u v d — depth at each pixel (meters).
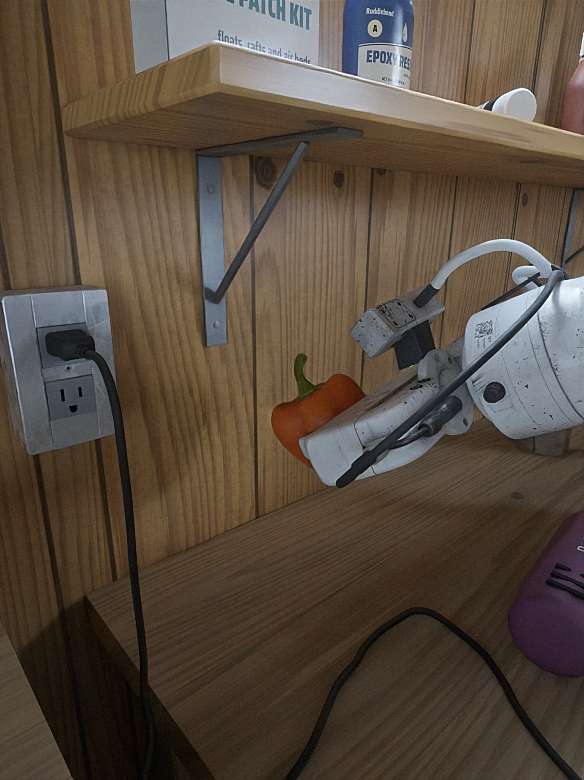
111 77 0.384
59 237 0.388
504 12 0.668
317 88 0.266
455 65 0.631
